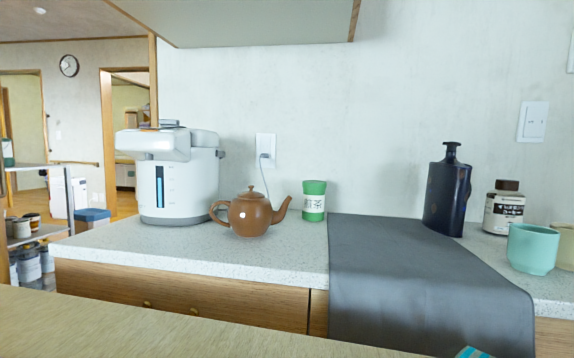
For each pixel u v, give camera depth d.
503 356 0.362
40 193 5.033
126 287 0.501
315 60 0.817
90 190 3.493
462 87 0.755
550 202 0.750
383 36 0.776
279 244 0.550
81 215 2.175
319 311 0.438
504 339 0.367
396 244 0.571
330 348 0.293
